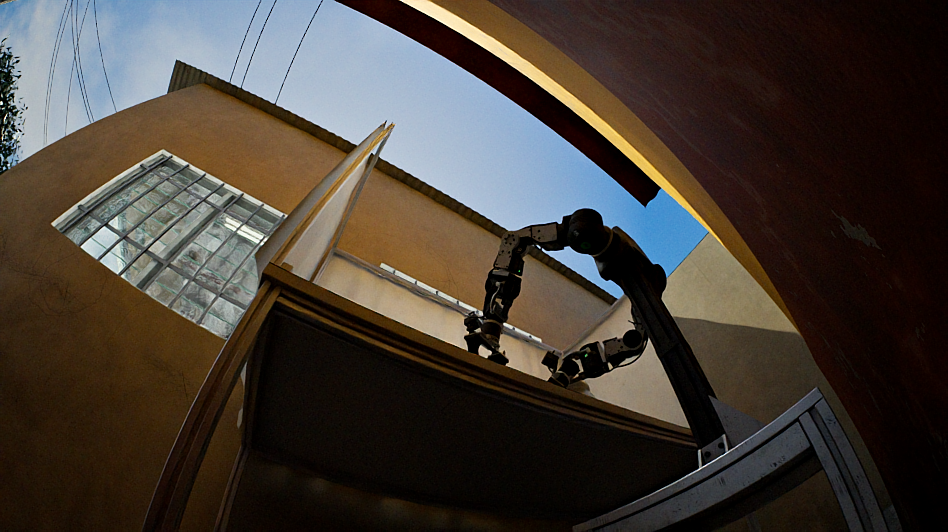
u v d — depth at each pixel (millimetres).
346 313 523
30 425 337
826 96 73
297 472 916
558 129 2601
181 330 955
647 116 418
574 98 1254
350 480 933
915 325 90
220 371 341
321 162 2337
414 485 982
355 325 527
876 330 163
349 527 879
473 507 1084
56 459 365
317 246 1189
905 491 216
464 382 583
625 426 742
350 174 836
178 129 1574
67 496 334
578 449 847
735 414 468
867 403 335
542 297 2858
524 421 733
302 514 824
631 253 864
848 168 92
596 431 788
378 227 2187
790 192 186
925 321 77
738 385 2344
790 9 55
